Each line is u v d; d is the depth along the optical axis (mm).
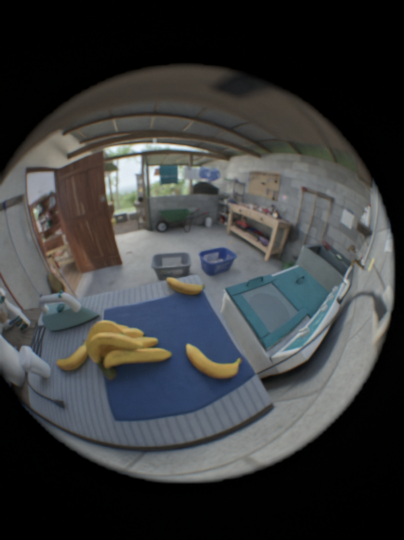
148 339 321
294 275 680
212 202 3675
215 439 116
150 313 426
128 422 139
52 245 2322
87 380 207
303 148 778
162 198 3193
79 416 96
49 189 1619
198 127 1408
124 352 236
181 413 180
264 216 1990
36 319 317
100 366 215
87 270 2014
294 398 130
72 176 1009
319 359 212
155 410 182
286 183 1638
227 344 333
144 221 3687
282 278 659
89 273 2020
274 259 2394
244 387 223
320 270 738
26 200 410
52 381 144
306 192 1305
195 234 3322
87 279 1882
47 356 207
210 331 372
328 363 133
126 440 87
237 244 2888
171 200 3304
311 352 191
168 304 459
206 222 3820
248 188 2690
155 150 2280
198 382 249
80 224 1518
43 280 852
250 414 154
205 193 3611
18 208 321
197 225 3973
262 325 421
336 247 1054
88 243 1753
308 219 1492
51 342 259
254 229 2896
